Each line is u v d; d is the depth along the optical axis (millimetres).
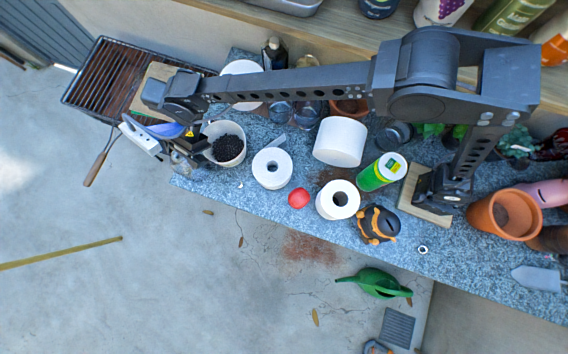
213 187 729
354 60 710
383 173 553
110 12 898
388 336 1398
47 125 1712
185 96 414
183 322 1427
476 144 353
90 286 1476
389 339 1393
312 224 702
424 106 257
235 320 1427
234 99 408
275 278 1476
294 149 753
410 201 699
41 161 1654
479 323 1080
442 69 238
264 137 763
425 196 635
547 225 651
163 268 1494
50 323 1433
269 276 1478
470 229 695
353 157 626
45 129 1706
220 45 859
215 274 1484
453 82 242
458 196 525
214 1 414
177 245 1524
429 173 662
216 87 403
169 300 1454
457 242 688
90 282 1481
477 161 403
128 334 1416
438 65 239
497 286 661
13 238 1543
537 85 229
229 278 1478
